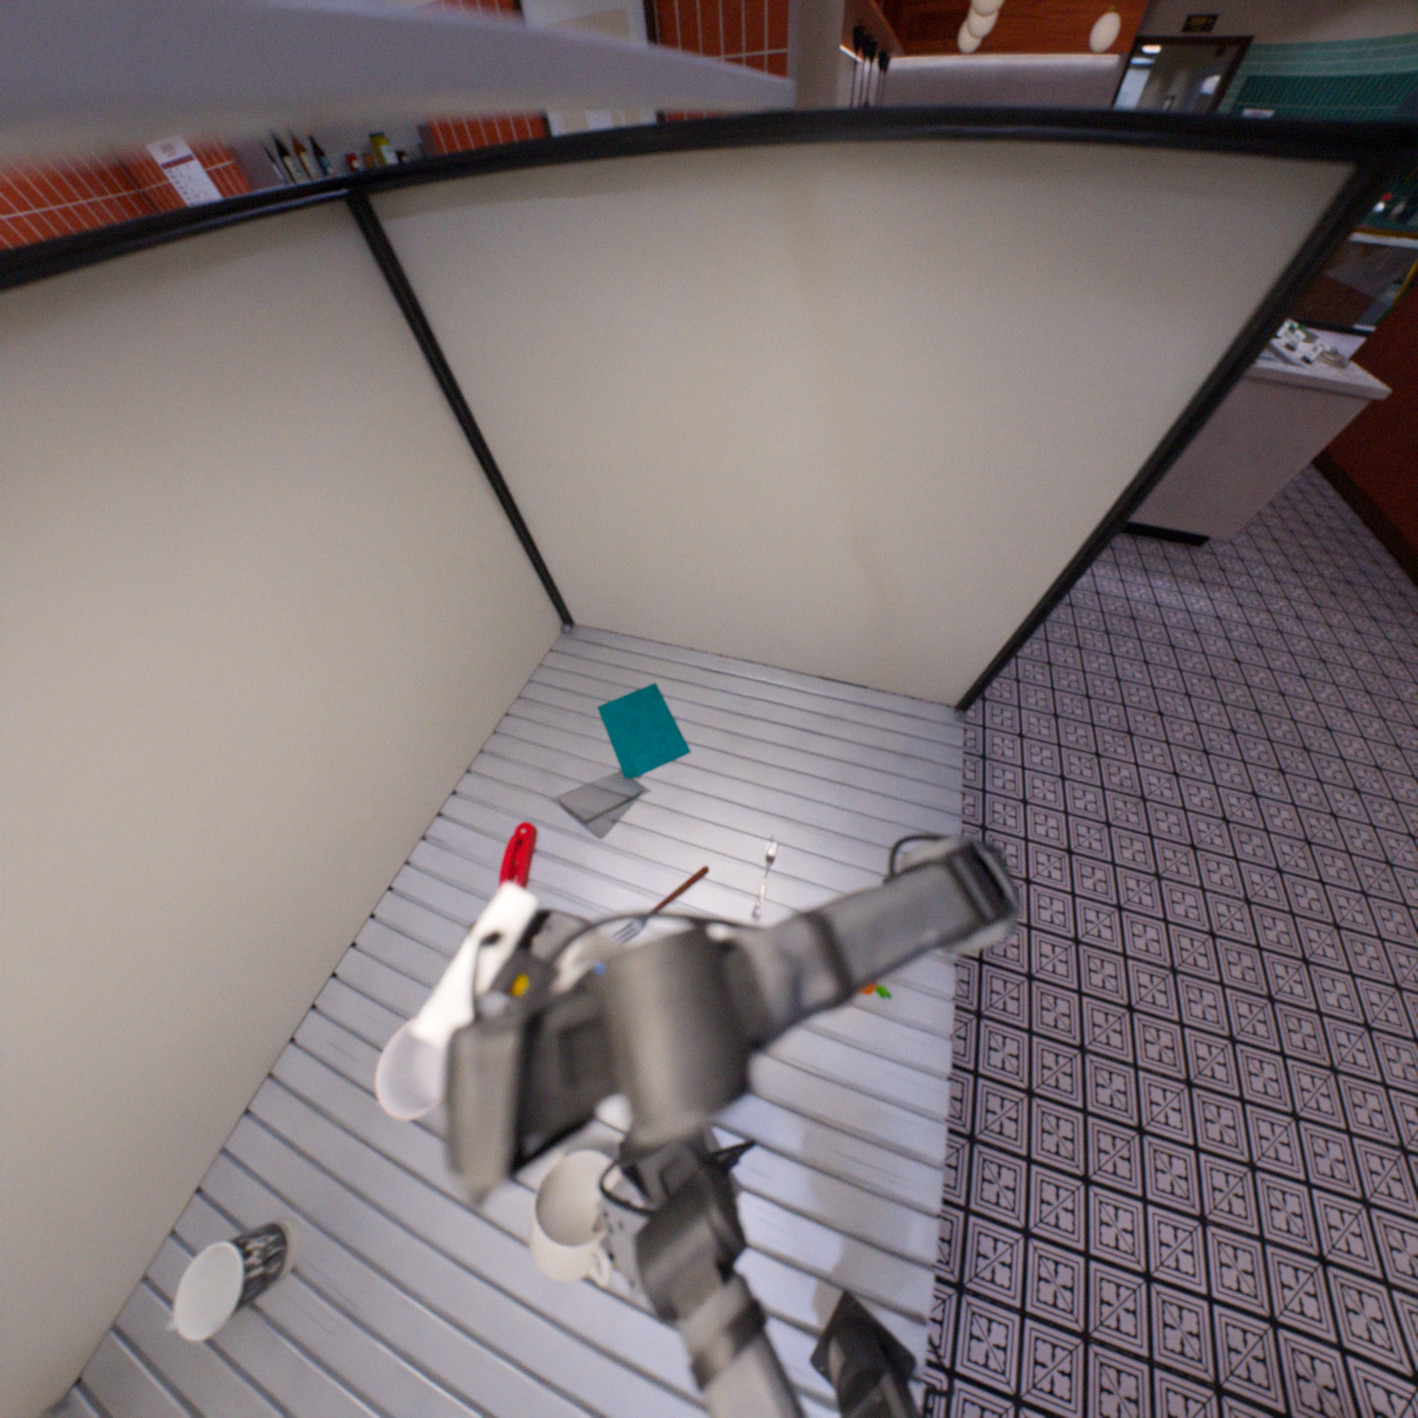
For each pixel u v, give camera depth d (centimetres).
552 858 76.9
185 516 39.5
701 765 84.2
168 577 39.4
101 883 39.2
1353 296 407.7
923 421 47.6
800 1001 19.5
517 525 81.7
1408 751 149.8
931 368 43.2
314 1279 47.2
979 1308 86.1
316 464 49.2
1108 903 130.8
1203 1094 102.7
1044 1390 78.0
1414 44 311.5
